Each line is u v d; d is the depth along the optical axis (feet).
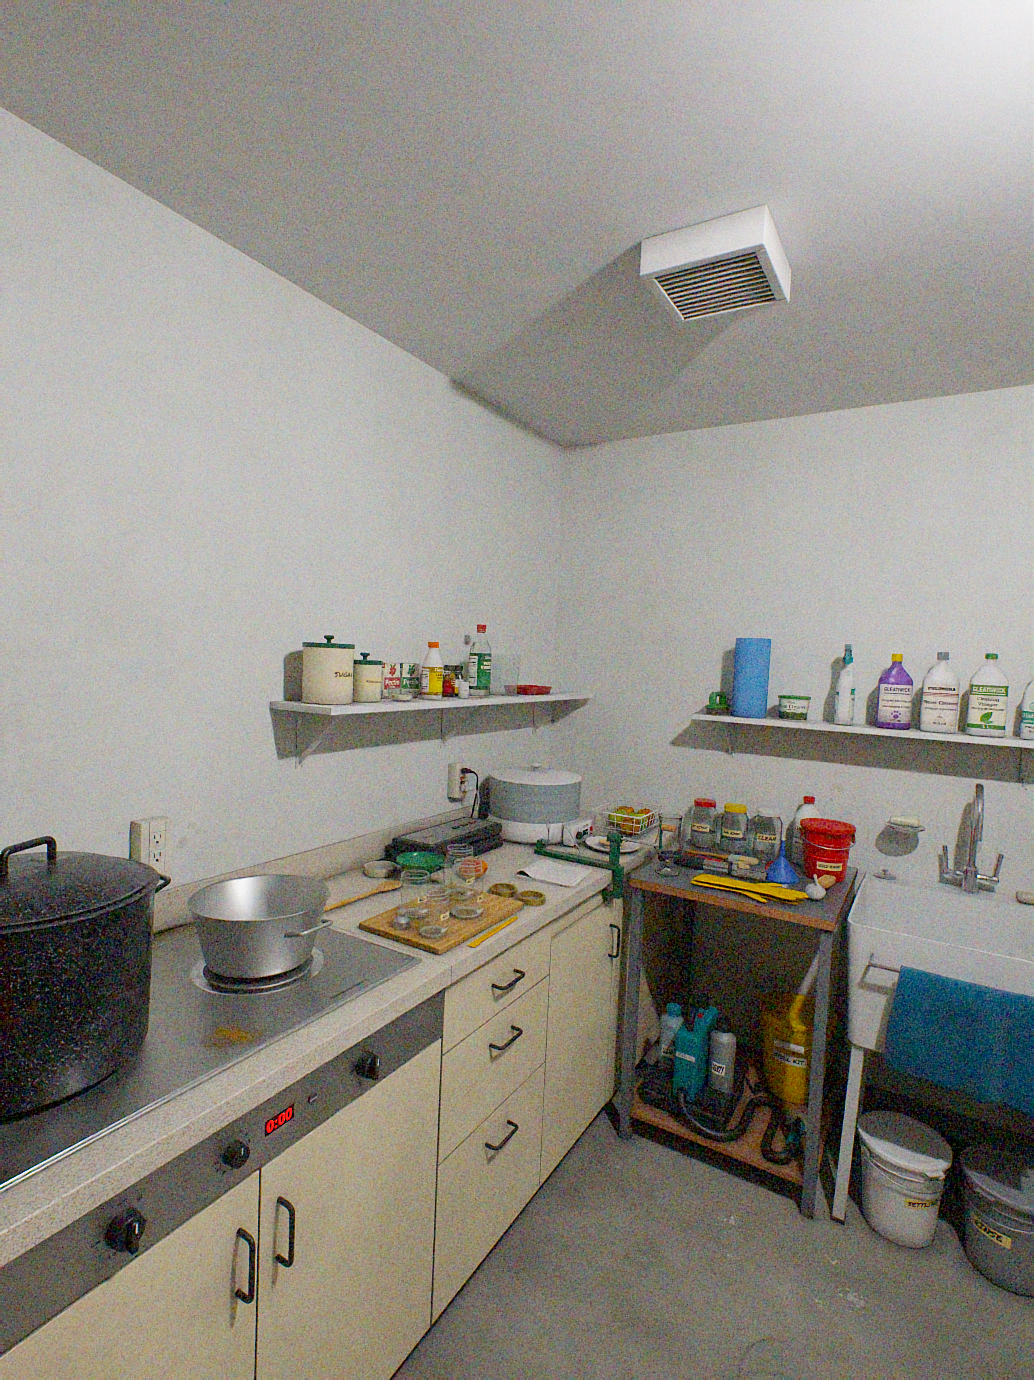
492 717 8.594
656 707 9.091
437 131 3.928
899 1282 5.752
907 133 3.792
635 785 9.270
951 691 6.985
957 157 3.951
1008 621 7.105
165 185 4.498
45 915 2.964
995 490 7.135
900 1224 6.094
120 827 4.732
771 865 7.347
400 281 5.540
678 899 8.998
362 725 6.660
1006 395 7.068
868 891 7.450
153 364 4.716
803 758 8.164
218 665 5.291
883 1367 5.043
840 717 7.464
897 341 6.177
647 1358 5.032
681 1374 4.930
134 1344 2.953
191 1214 3.149
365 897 5.839
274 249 5.170
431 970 4.581
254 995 4.121
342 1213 4.003
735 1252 5.975
